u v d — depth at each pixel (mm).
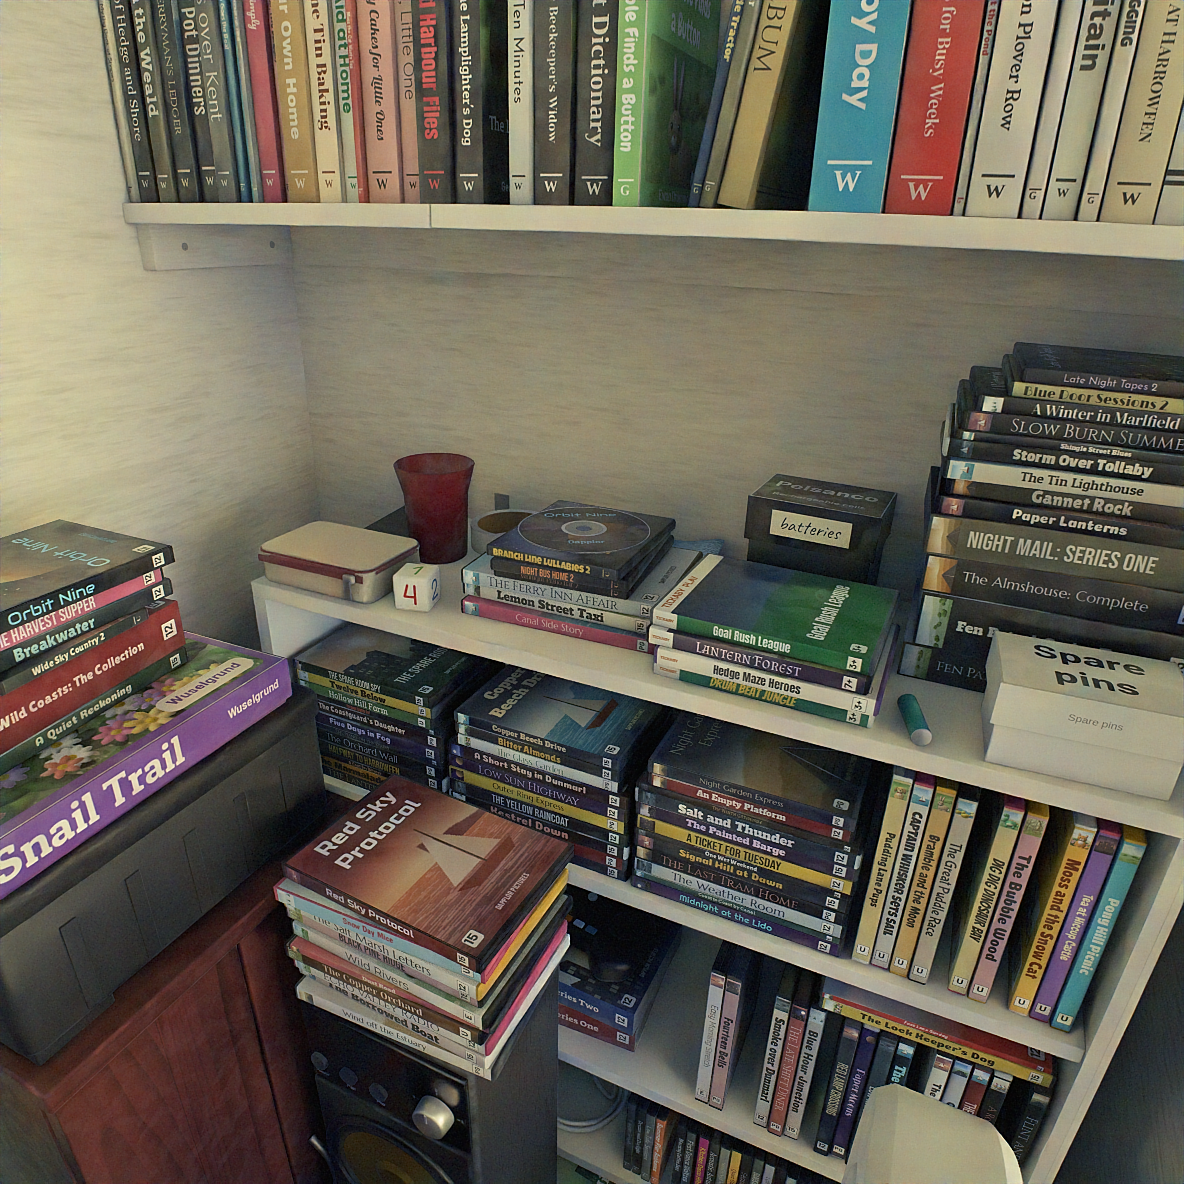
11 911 485
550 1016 758
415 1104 658
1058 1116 619
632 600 673
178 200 745
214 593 962
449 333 915
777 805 639
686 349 808
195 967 617
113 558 596
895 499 728
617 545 697
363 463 1037
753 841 661
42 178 693
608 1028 860
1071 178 461
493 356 902
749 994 813
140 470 840
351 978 630
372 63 615
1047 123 453
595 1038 875
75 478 777
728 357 793
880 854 618
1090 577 567
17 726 532
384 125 630
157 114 713
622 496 898
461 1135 646
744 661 602
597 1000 846
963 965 624
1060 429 540
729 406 811
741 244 730
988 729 559
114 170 750
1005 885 583
